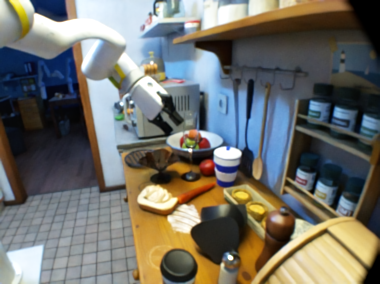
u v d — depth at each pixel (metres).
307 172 0.495
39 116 4.901
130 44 1.854
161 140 1.136
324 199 0.450
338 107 0.384
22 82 5.078
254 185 0.743
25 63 4.675
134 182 0.829
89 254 1.587
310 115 0.457
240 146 0.875
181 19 1.020
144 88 0.610
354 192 0.372
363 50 0.343
